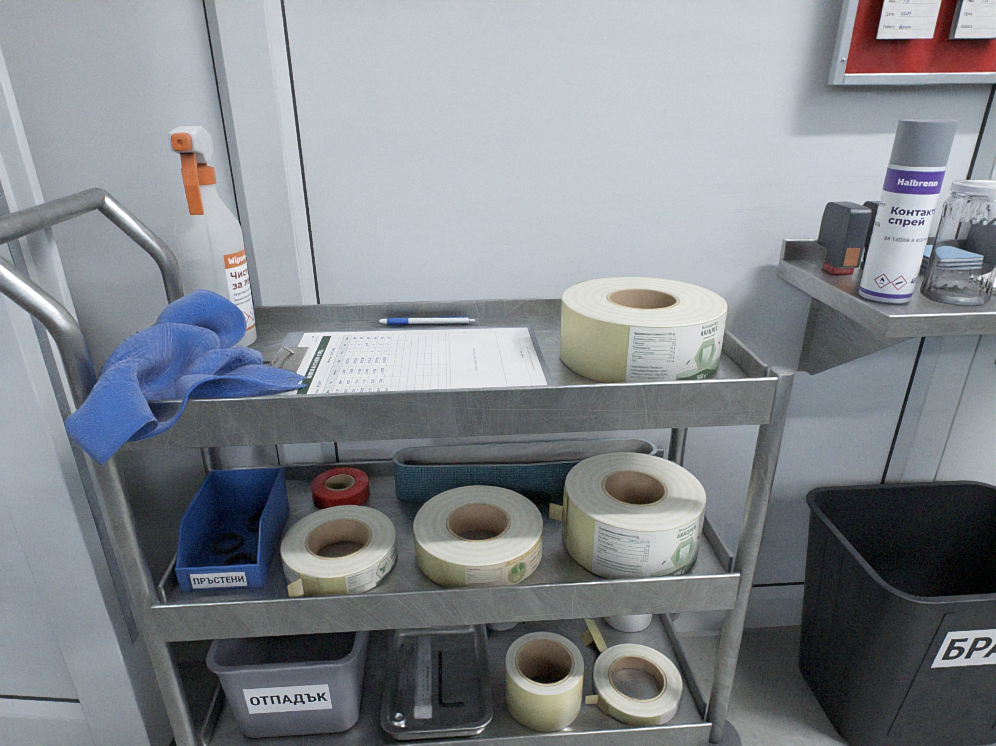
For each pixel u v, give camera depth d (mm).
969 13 844
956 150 970
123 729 1015
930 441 1153
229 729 922
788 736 1101
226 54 835
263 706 874
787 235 1006
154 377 706
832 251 908
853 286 857
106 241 942
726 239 1002
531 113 910
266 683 854
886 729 1038
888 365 1111
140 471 1098
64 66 848
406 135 910
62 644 947
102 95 865
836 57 874
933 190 731
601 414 684
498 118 909
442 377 738
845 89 924
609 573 812
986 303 788
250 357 740
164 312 749
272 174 898
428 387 714
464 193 948
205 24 840
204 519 882
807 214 995
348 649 1045
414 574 830
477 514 899
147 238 841
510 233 976
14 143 712
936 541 1181
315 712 888
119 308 983
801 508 1224
